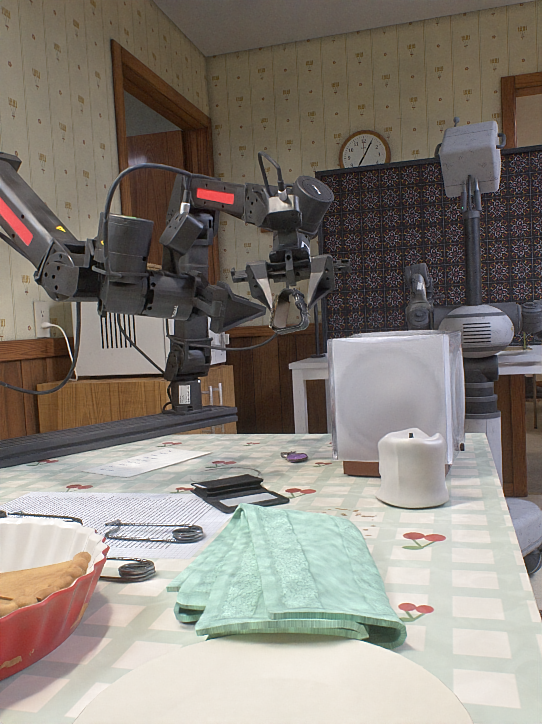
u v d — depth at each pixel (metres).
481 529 0.607
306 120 3.488
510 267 3.116
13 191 0.842
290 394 3.618
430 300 2.727
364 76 3.392
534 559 2.285
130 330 2.033
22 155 2.007
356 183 3.292
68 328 2.216
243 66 3.558
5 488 0.872
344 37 3.405
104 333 2.058
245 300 0.809
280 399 3.636
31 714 0.349
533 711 0.328
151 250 3.637
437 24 3.280
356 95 3.410
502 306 2.218
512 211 3.096
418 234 3.225
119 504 0.760
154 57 2.959
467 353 2.198
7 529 0.556
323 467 0.897
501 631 0.412
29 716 0.347
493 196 3.115
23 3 2.038
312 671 0.363
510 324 2.176
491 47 3.221
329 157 3.469
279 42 3.478
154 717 0.329
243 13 3.132
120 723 0.319
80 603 0.424
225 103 3.599
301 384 2.706
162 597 0.491
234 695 0.348
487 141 2.120
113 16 2.600
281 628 0.388
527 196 3.072
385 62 3.359
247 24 3.249
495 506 0.677
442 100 3.299
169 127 3.949
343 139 3.443
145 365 2.028
